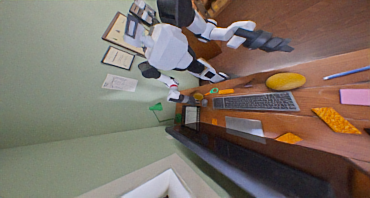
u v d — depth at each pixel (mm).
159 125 1004
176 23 329
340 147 262
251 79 512
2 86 451
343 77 288
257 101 448
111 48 818
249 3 1428
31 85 507
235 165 162
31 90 504
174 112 1195
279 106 378
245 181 137
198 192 248
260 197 120
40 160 354
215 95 693
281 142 285
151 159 393
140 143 546
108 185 256
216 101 645
